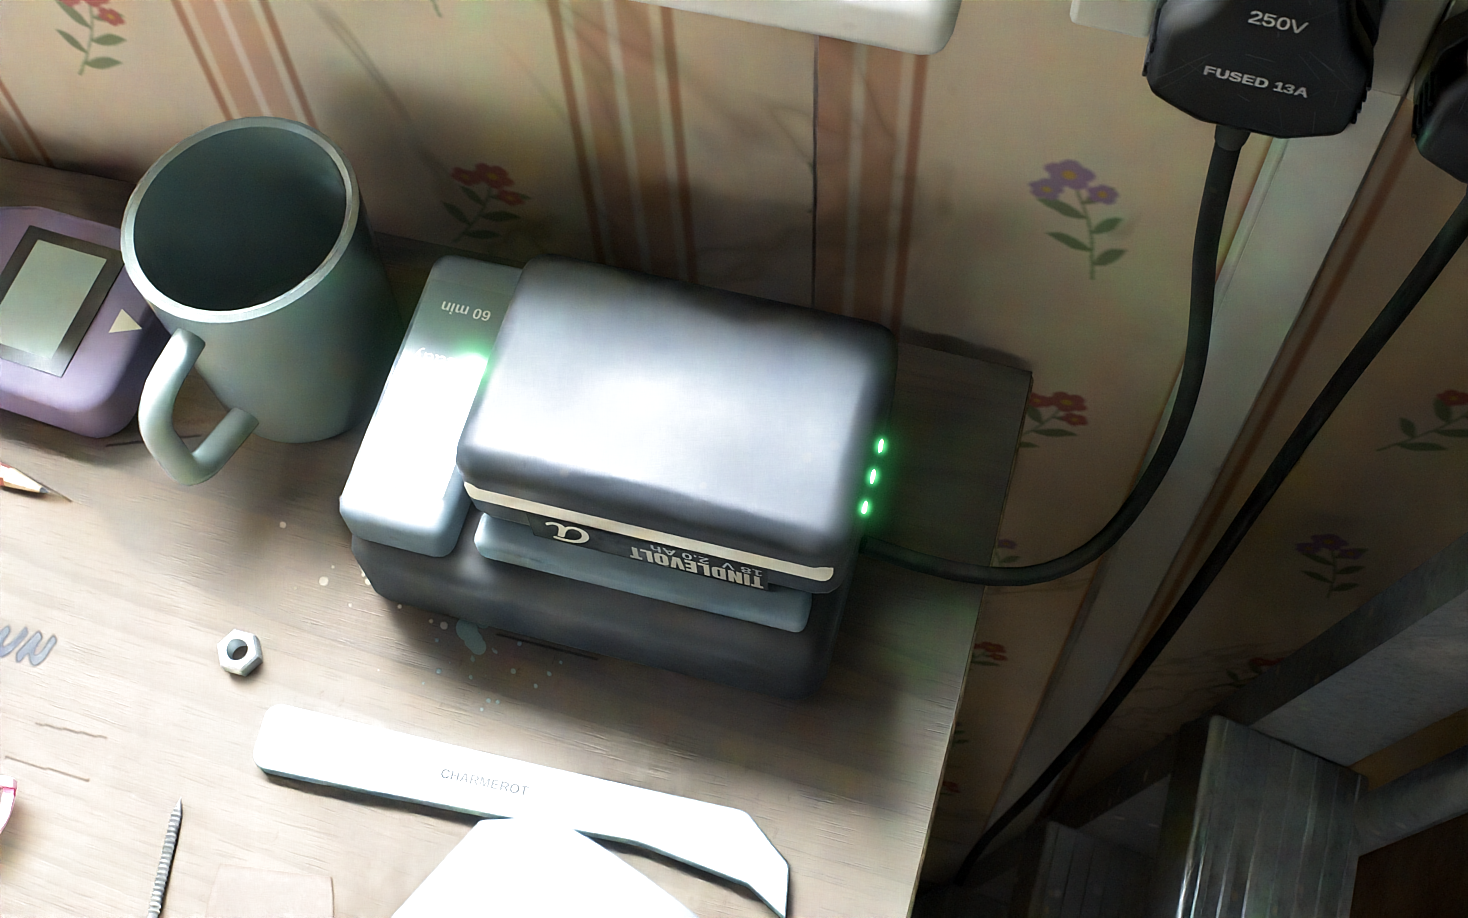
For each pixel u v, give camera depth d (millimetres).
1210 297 462
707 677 531
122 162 636
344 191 538
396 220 624
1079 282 545
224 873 519
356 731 534
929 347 608
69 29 560
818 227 557
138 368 580
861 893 516
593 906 274
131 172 642
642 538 481
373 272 540
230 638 548
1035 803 1037
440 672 548
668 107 518
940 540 563
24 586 564
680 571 498
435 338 524
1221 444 585
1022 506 704
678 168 547
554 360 482
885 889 516
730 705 542
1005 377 588
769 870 513
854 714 540
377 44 526
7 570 567
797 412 473
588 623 514
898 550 542
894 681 544
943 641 549
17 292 581
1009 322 579
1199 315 470
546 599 512
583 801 523
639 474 466
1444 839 822
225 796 533
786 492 463
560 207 587
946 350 607
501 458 470
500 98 536
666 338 484
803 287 594
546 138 551
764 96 501
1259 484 544
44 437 588
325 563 565
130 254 511
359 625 556
